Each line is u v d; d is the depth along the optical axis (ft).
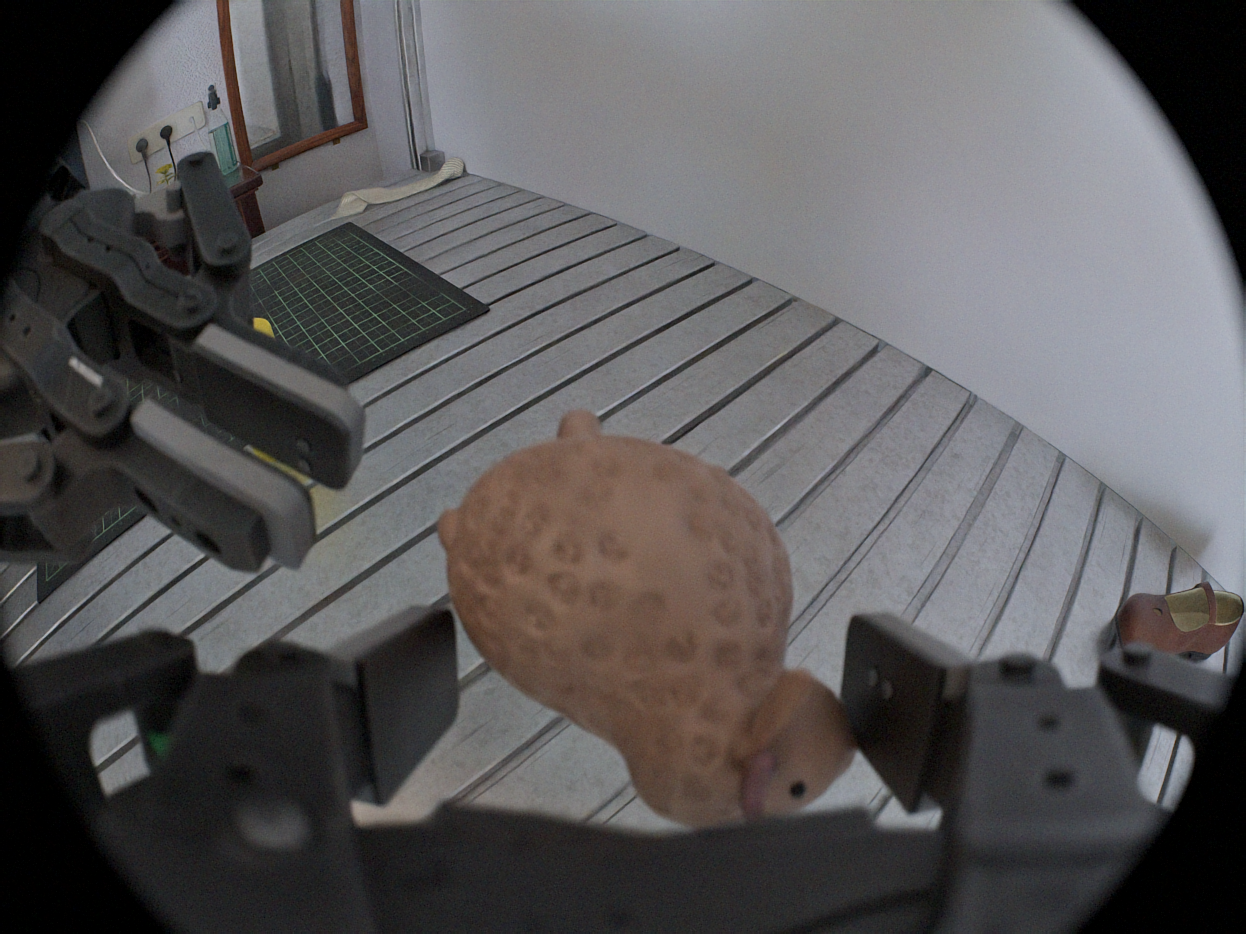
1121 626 0.988
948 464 1.456
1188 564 1.141
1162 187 0.812
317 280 2.258
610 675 0.276
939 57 1.123
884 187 1.531
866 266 1.748
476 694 1.058
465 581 0.300
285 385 0.289
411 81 2.844
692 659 0.275
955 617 1.136
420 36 2.669
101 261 0.248
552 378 1.710
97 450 0.226
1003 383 1.563
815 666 1.086
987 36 0.967
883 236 1.636
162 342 0.326
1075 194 1.057
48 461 0.193
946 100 1.198
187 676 0.172
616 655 0.274
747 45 1.540
